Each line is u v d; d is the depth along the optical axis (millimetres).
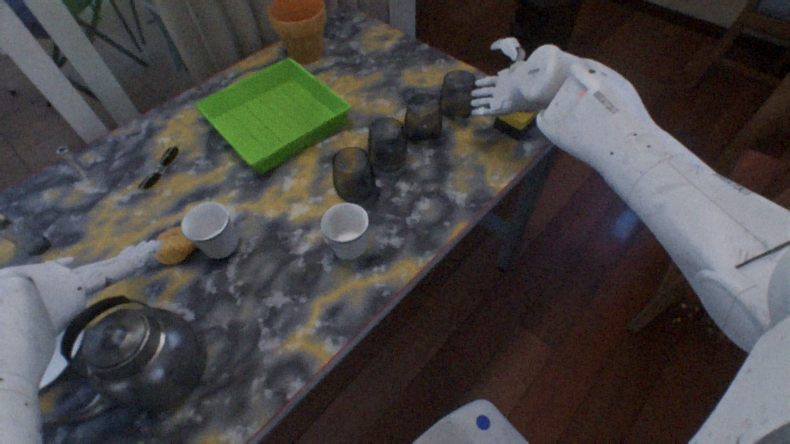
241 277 738
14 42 856
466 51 2308
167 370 566
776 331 100
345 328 678
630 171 442
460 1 2618
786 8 1628
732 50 2239
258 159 831
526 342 1363
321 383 1308
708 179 395
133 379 544
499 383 1292
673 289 1157
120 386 542
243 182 866
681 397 1253
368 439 1214
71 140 1990
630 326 1363
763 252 338
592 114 488
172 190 860
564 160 1818
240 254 765
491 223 1371
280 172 879
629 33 2359
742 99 2010
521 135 902
